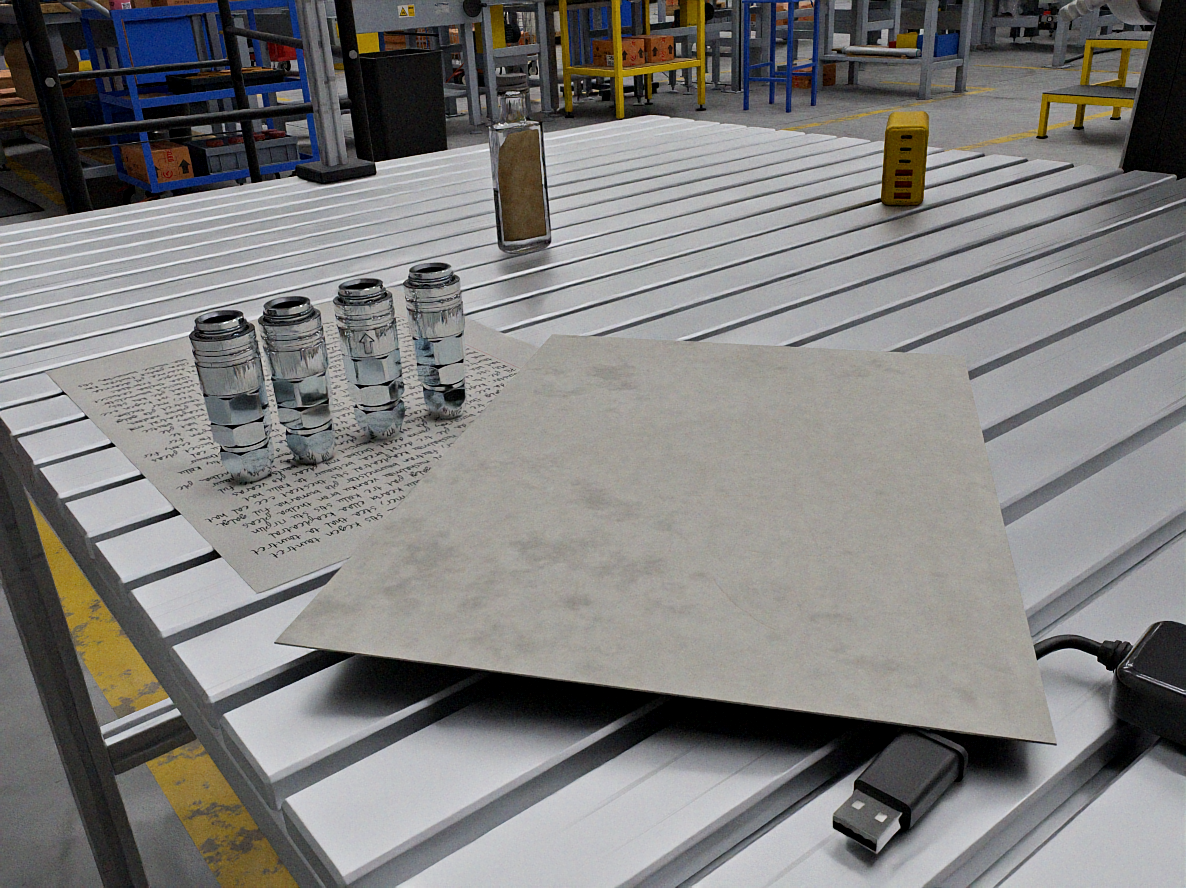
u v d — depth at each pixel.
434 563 0.345
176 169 4.333
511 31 6.348
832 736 0.279
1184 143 0.984
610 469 0.408
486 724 0.291
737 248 0.729
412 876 0.258
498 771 0.274
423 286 0.457
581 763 0.284
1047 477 0.404
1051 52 8.392
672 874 0.248
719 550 0.348
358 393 0.456
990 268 0.655
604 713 0.293
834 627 0.305
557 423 0.453
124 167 4.626
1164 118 0.994
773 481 0.395
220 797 1.326
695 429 0.443
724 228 0.782
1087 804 0.255
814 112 6.233
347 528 0.396
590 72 6.282
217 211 0.936
